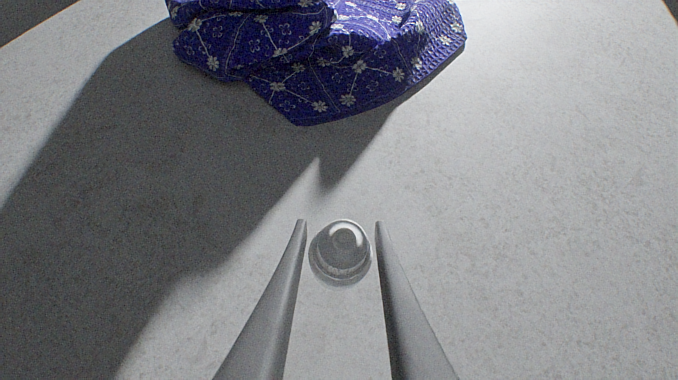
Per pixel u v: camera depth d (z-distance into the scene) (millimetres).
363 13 359
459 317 231
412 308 104
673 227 264
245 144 295
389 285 115
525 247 255
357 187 277
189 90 324
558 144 301
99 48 354
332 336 224
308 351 219
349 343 222
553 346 221
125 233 255
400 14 379
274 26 299
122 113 310
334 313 231
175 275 241
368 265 160
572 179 284
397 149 295
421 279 243
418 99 323
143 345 218
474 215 267
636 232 261
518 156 294
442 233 260
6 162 284
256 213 265
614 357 217
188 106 315
